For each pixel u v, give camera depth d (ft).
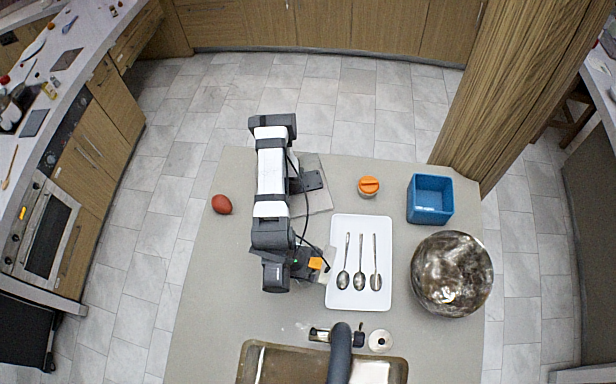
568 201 6.318
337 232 3.325
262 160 2.094
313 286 3.092
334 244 3.256
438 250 3.061
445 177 3.215
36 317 4.698
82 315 5.588
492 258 5.928
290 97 8.277
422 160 7.146
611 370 2.861
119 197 7.144
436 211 3.037
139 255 6.407
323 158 3.791
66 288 5.250
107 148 6.452
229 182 3.709
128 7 6.150
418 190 3.492
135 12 6.303
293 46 9.000
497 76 2.378
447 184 3.294
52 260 4.884
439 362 2.628
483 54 2.434
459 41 7.525
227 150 3.930
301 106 8.101
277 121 2.118
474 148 3.161
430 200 3.425
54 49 5.771
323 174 3.638
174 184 7.219
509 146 2.889
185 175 7.318
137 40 6.799
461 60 8.061
